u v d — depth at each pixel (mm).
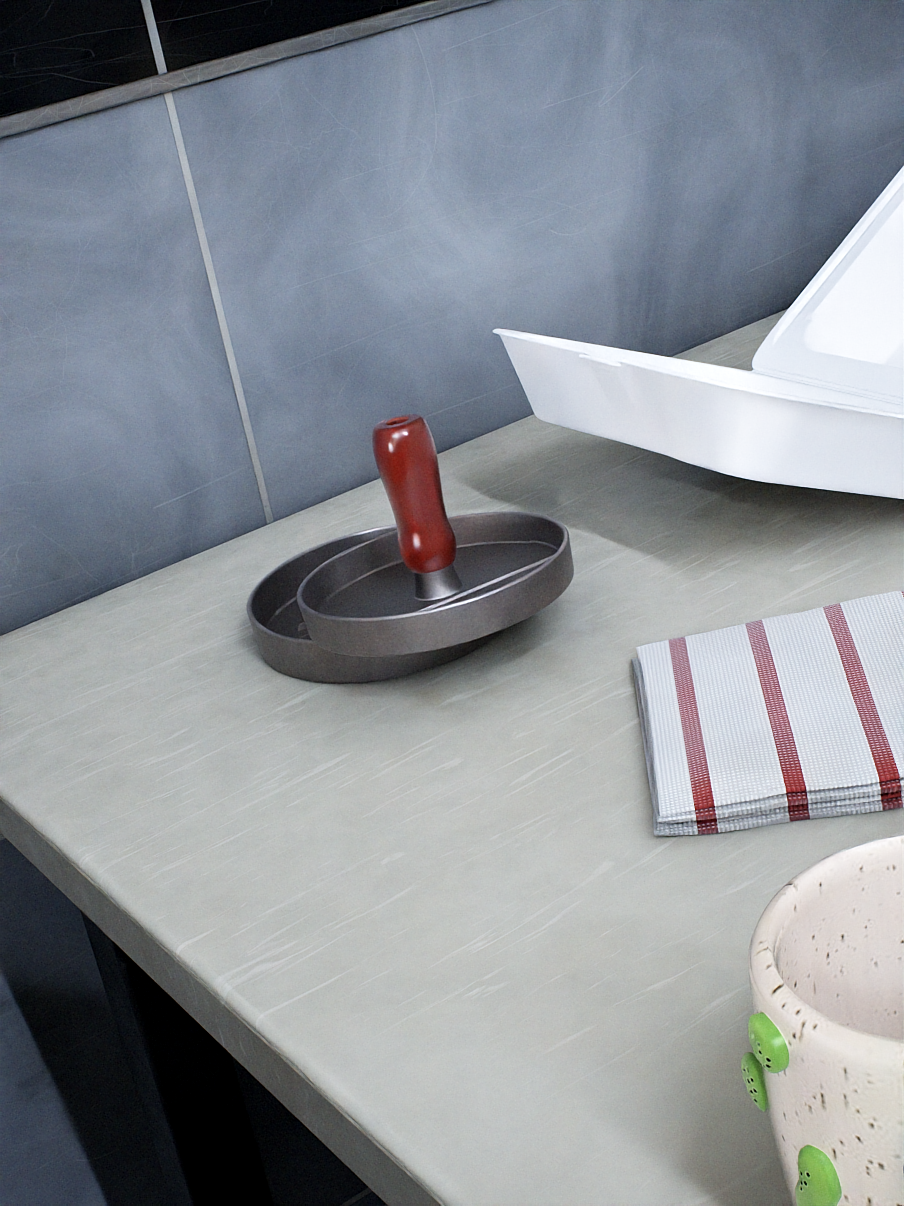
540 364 792
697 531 825
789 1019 384
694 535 821
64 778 719
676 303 1058
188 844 656
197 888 628
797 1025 381
